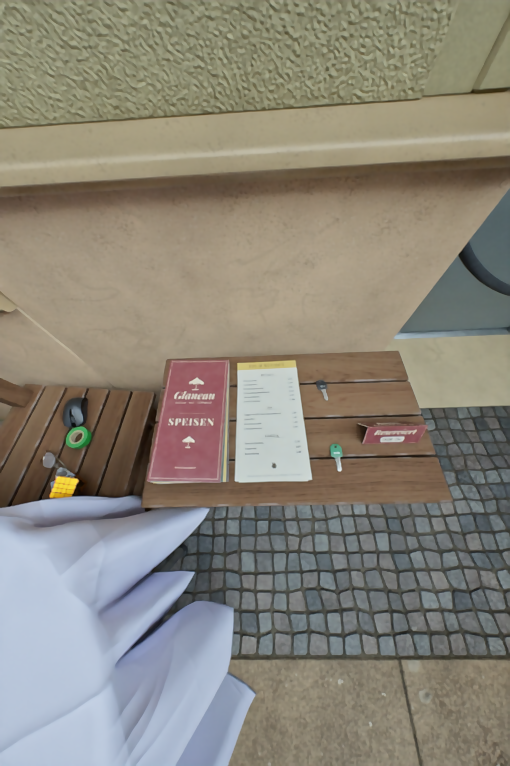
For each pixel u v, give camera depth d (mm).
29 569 330
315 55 277
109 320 616
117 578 422
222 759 478
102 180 319
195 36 264
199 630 470
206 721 522
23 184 321
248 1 247
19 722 269
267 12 252
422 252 464
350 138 292
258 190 370
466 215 406
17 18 253
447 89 306
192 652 420
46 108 310
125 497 645
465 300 1174
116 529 439
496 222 851
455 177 359
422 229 425
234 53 275
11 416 772
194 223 411
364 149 294
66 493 610
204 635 465
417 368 1283
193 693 385
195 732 492
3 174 311
